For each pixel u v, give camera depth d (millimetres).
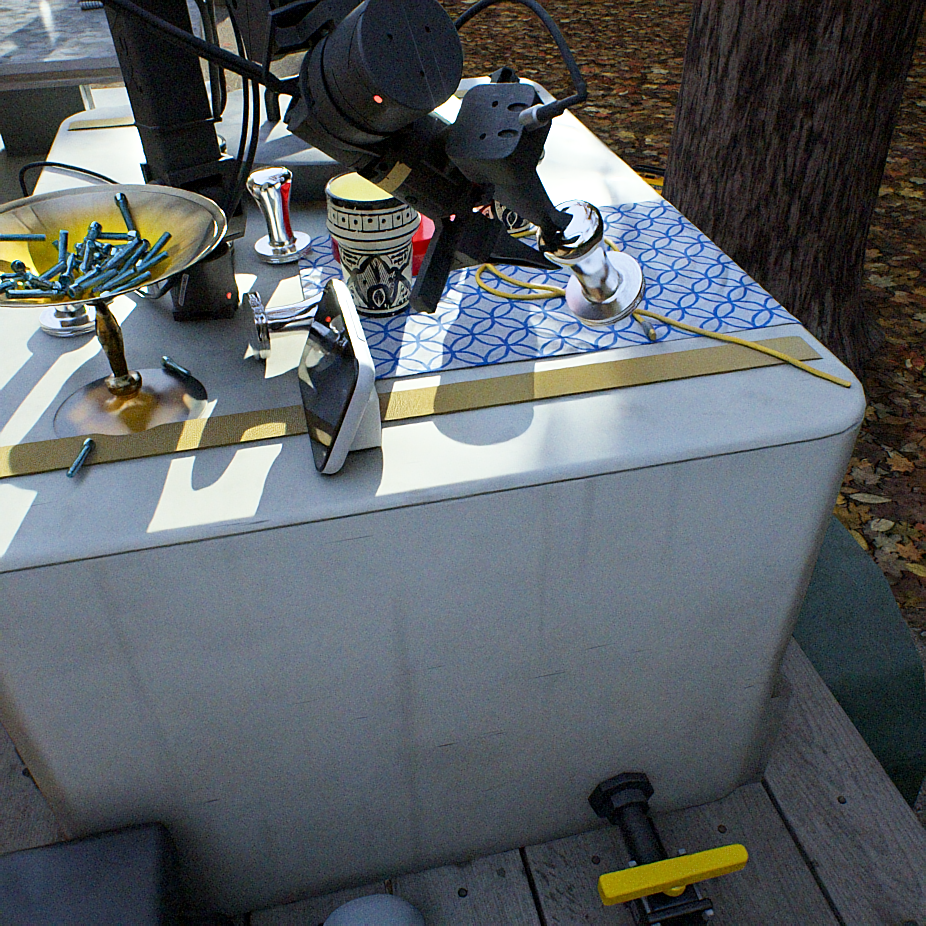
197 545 595
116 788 732
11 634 605
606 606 737
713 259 896
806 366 728
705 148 2231
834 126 2103
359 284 785
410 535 635
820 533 759
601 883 786
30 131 3453
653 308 818
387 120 462
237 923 901
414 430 673
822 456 687
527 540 666
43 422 687
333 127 480
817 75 2039
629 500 666
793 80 2056
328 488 620
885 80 2087
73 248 649
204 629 644
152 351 770
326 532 614
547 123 481
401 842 890
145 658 648
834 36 1986
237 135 1044
